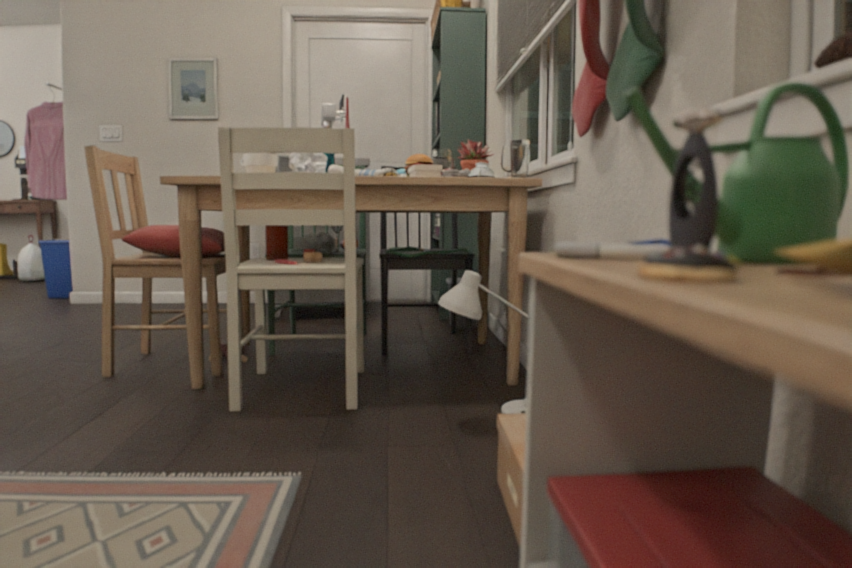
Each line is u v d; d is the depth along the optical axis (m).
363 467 1.318
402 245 4.021
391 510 1.120
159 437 1.476
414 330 2.978
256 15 3.687
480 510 1.121
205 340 2.689
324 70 3.831
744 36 0.855
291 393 1.880
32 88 5.521
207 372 2.127
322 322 3.192
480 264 2.601
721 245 0.577
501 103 3.092
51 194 4.062
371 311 3.588
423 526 1.060
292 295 2.792
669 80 1.072
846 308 0.264
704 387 0.729
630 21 1.031
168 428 1.542
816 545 0.538
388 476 1.272
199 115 3.732
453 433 1.536
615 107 1.224
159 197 3.792
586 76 1.413
